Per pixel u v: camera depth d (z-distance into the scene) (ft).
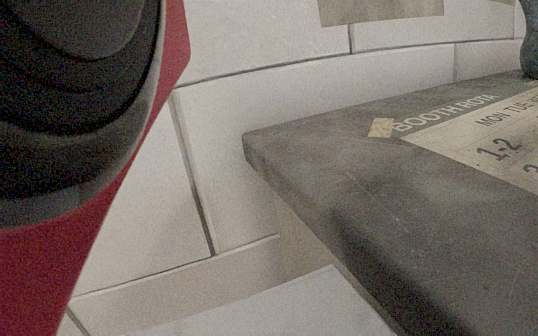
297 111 1.018
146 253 1.021
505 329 0.217
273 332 0.246
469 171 0.494
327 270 0.305
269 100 0.968
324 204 0.498
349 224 0.435
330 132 0.796
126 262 1.006
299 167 0.633
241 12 0.831
